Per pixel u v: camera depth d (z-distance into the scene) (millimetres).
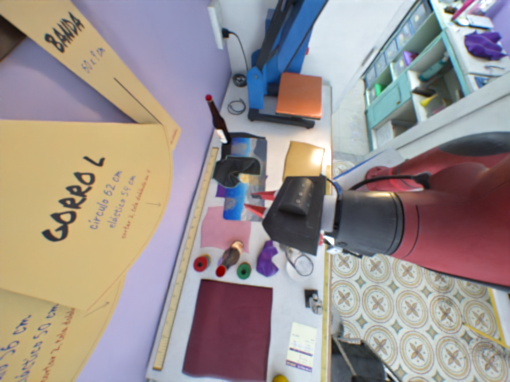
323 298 451
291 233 142
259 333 419
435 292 1210
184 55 376
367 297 1197
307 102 546
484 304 1186
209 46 495
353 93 1866
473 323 1146
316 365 402
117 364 307
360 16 490
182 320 429
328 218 149
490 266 78
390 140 1352
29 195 125
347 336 1117
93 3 182
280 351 410
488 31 919
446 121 866
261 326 424
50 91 159
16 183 117
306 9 260
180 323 427
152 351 406
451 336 1119
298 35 300
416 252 101
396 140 1205
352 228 127
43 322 154
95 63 176
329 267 477
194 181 551
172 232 454
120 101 214
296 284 462
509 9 891
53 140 135
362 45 569
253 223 517
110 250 209
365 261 1279
